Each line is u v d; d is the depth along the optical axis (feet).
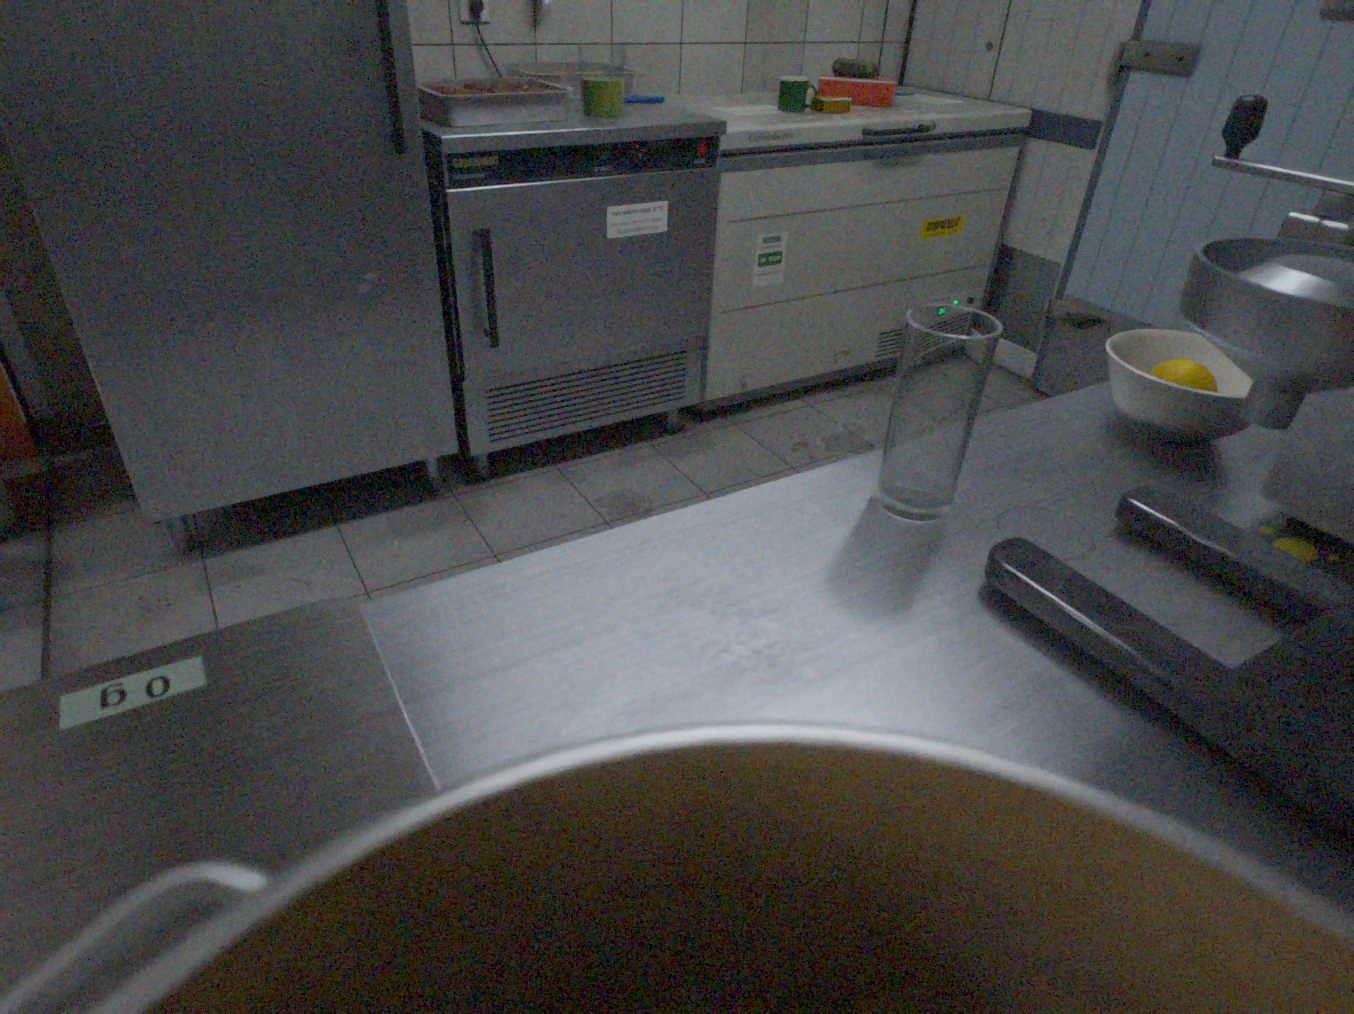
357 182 5.597
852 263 8.626
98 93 4.692
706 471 7.869
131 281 5.206
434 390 6.609
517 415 7.246
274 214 5.434
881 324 9.290
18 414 7.416
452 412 6.783
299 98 5.197
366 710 1.312
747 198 7.582
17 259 6.833
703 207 7.104
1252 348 1.280
